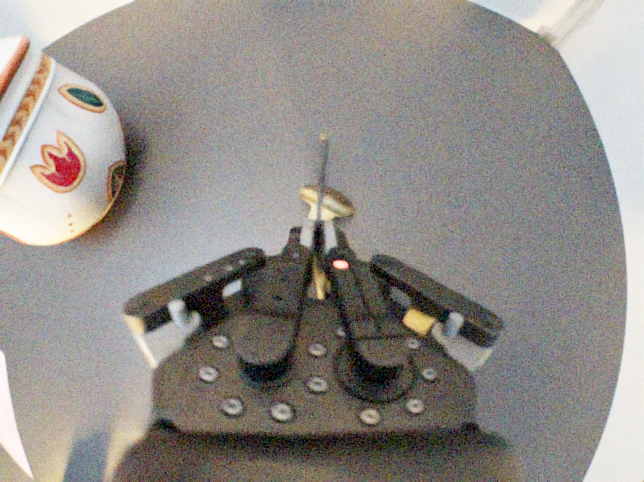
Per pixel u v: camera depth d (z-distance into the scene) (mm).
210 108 198
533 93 224
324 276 108
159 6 238
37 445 113
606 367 161
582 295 178
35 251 166
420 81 211
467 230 185
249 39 216
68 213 116
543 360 165
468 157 197
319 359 55
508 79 224
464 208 188
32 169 78
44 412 130
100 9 235
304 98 201
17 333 145
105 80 207
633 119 150
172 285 73
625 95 151
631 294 173
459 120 205
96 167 126
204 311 78
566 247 187
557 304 176
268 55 211
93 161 121
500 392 160
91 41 228
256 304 63
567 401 156
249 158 189
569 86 241
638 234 168
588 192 202
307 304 74
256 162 189
